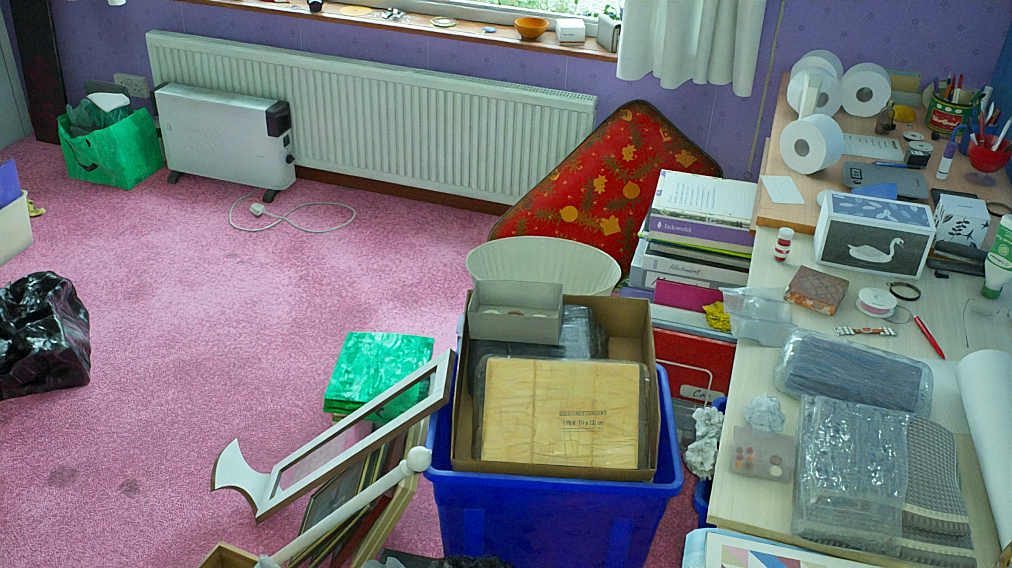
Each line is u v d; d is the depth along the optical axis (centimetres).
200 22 356.4
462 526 198.7
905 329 178.5
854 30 282.5
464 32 323.1
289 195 367.8
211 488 218.7
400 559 194.5
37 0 366.7
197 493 232.9
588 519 194.8
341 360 264.1
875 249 192.1
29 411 255.7
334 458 214.3
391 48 336.4
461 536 200.9
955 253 194.7
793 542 134.1
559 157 327.5
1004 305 186.9
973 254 193.8
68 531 220.7
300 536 201.8
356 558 211.3
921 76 271.7
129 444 246.7
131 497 230.8
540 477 186.0
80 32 377.4
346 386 254.3
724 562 127.5
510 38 319.8
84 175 371.7
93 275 314.7
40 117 394.5
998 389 148.2
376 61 341.2
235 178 365.6
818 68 255.4
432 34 324.4
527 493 190.1
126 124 360.7
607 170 303.3
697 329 230.8
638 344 218.0
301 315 299.2
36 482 233.5
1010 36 264.5
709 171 300.4
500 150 333.4
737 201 244.6
